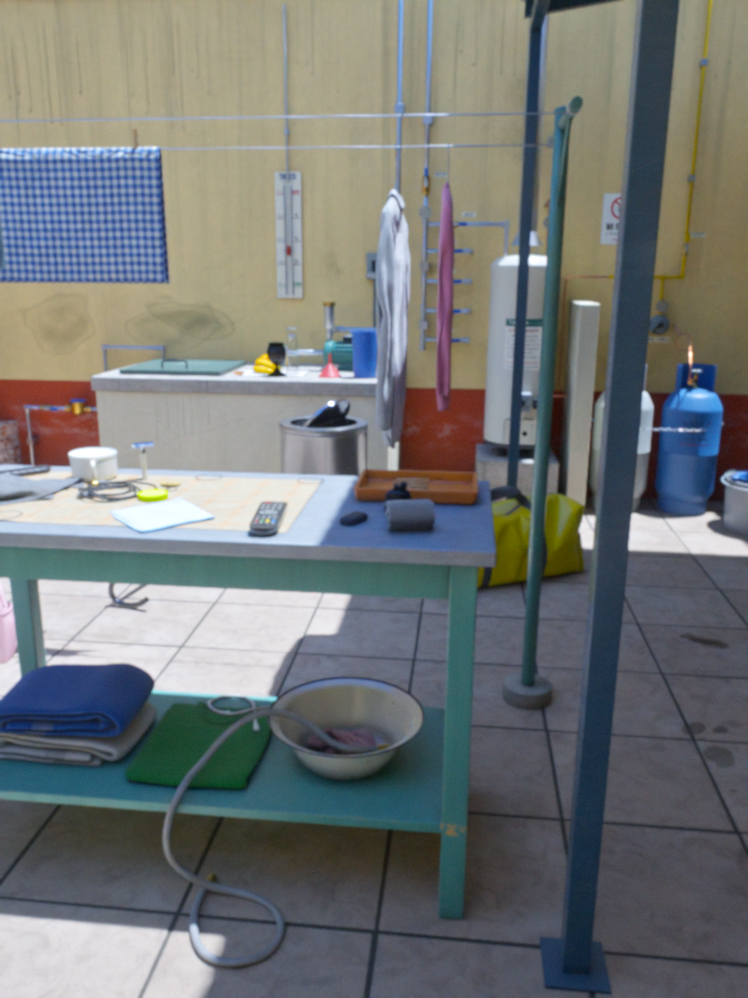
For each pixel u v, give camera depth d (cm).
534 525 241.9
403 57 441.7
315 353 451.0
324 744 183.5
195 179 470.1
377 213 463.9
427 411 489.7
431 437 493.5
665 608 328.7
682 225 447.9
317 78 449.1
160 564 157.3
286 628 308.2
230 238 476.5
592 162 444.8
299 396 414.2
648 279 122.6
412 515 154.5
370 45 442.0
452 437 492.1
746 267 449.8
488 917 170.6
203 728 196.3
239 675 271.9
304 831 196.5
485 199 455.6
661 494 459.9
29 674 199.6
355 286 475.6
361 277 474.0
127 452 432.2
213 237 477.4
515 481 404.0
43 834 194.7
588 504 475.8
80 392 510.7
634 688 265.0
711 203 443.5
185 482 190.3
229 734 180.1
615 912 172.0
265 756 186.8
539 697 250.6
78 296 495.3
